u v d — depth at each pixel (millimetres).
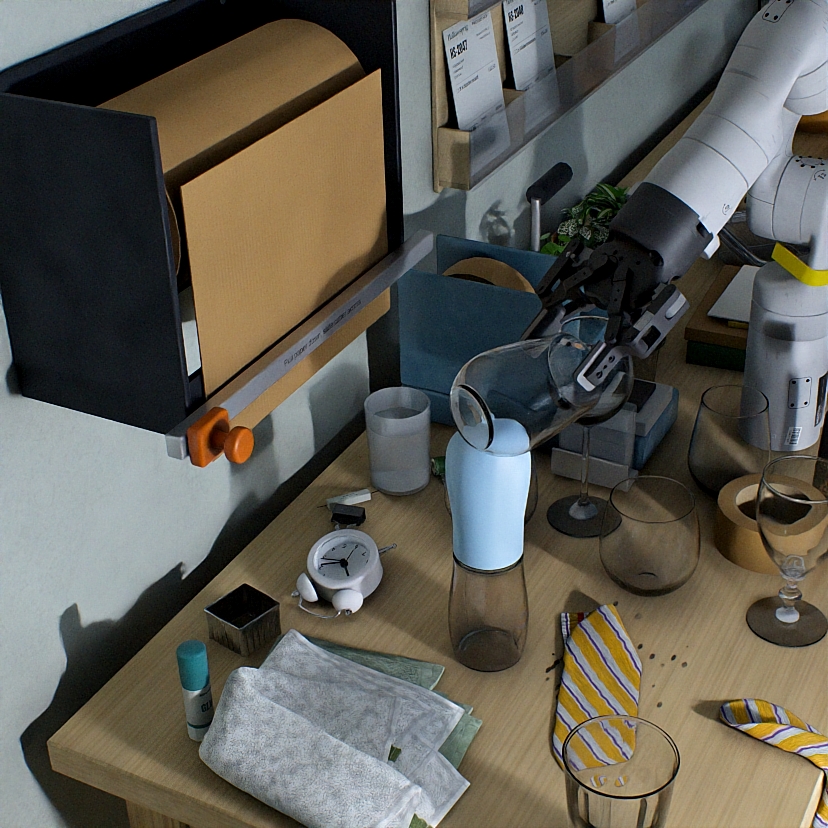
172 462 1408
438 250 1695
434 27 1690
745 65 1164
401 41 1640
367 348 1733
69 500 1274
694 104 2749
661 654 1340
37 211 1072
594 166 2318
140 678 1332
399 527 1527
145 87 1126
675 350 1846
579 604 1407
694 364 1813
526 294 1549
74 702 1348
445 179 1782
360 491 1572
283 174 1154
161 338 1075
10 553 1217
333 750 1169
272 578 1457
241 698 1206
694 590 1421
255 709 1201
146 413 1122
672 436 1668
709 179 1150
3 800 1283
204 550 1498
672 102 2619
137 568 1394
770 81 1149
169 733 1268
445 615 1398
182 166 1064
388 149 1321
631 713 1269
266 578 1457
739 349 1781
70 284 1093
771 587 1422
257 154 1114
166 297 1052
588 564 1462
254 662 1347
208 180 1063
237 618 1403
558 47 2045
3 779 1277
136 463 1353
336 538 1438
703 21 2682
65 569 1291
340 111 1214
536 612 1398
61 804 1366
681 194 1150
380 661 1305
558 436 1618
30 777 1312
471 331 1605
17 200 1077
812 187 1478
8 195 1079
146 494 1380
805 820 1164
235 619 1401
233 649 1360
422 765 1185
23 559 1234
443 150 1763
